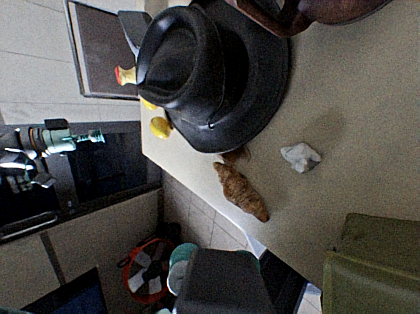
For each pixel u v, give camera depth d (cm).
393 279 11.1
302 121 24.7
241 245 145.9
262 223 33.7
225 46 23.6
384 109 18.6
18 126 115.2
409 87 17.0
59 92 121.6
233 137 32.2
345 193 22.8
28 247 142.8
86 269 191.1
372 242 15.1
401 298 10.4
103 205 180.7
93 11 68.1
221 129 33.8
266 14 13.5
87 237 177.9
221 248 167.3
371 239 15.5
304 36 22.3
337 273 12.9
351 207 22.6
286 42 22.8
